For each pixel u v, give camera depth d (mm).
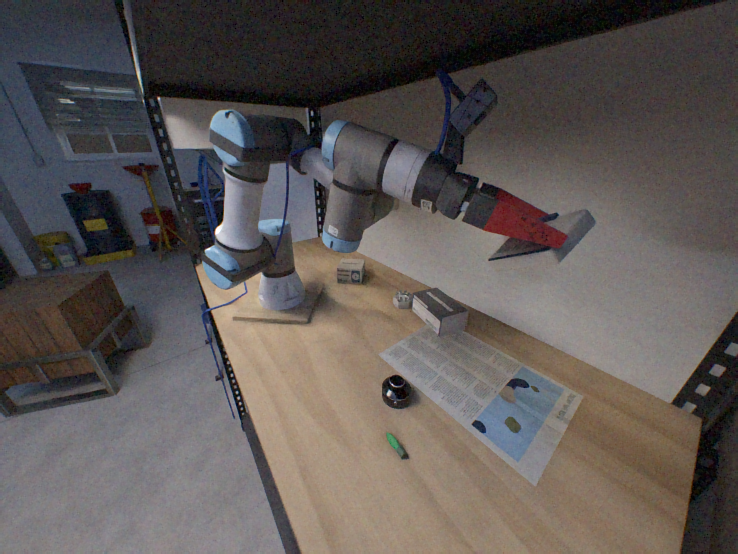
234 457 1234
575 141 458
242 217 473
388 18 399
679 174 376
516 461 350
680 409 416
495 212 240
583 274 498
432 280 814
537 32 433
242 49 513
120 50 3279
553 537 283
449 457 357
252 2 350
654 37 363
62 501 1088
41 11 2855
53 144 3213
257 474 1168
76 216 3218
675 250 397
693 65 344
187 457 1237
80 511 1057
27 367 1378
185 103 824
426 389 457
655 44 364
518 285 603
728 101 330
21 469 1201
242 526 1007
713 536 265
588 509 304
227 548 952
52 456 1251
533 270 568
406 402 423
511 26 433
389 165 301
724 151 341
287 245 638
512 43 464
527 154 522
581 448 365
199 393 1563
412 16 395
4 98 2899
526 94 498
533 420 402
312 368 506
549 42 424
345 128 321
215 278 532
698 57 339
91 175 3492
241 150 383
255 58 564
